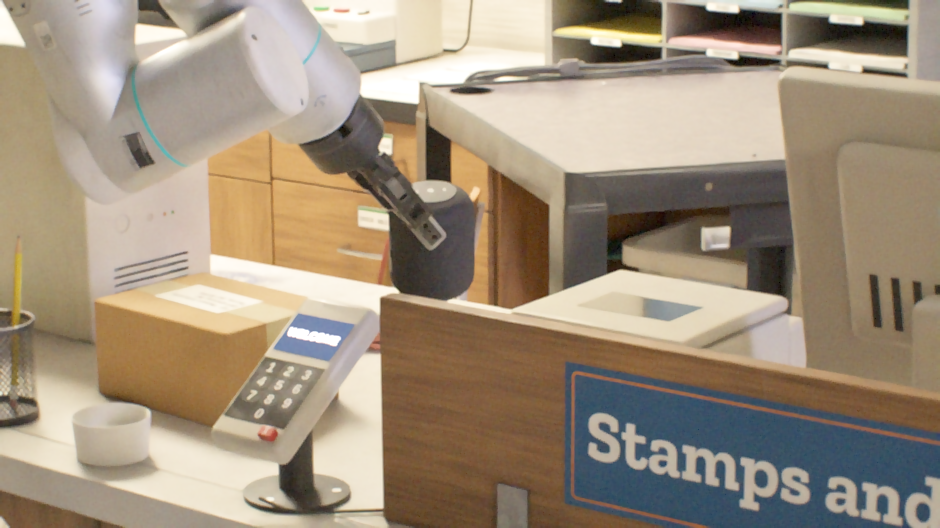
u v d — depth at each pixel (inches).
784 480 69.44
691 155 113.32
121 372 92.69
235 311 90.99
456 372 76.31
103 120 78.13
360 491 82.41
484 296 162.78
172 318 90.12
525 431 75.06
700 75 136.05
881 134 74.79
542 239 166.15
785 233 114.20
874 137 75.01
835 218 77.35
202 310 91.23
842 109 75.29
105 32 77.66
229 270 113.56
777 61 170.36
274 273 112.90
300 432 79.18
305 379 80.20
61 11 77.15
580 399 73.46
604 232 109.26
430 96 130.30
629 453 72.72
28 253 102.75
